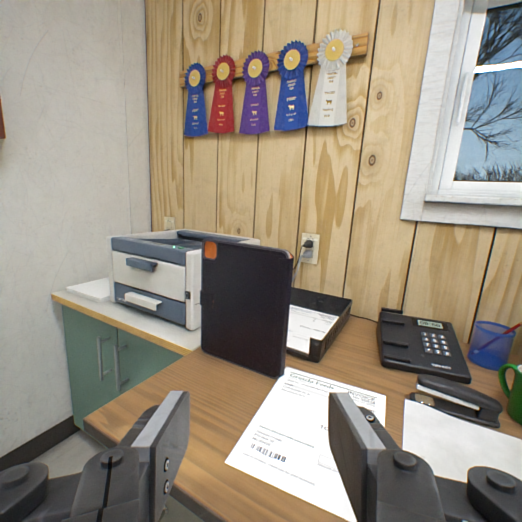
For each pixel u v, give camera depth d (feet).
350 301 3.206
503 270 2.755
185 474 1.339
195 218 4.563
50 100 3.516
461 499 0.215
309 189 3.566
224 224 4.299
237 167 4.023
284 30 3.390
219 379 2.037
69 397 4.311
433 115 2.789
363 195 3.265
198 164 4.354
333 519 1.186
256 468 1.383
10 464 3.764
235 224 4.201
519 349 2.796
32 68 3.318
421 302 3.152
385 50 2.928
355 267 3.445
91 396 3.849
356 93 3.127
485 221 2.727
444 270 2.994
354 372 2.210
